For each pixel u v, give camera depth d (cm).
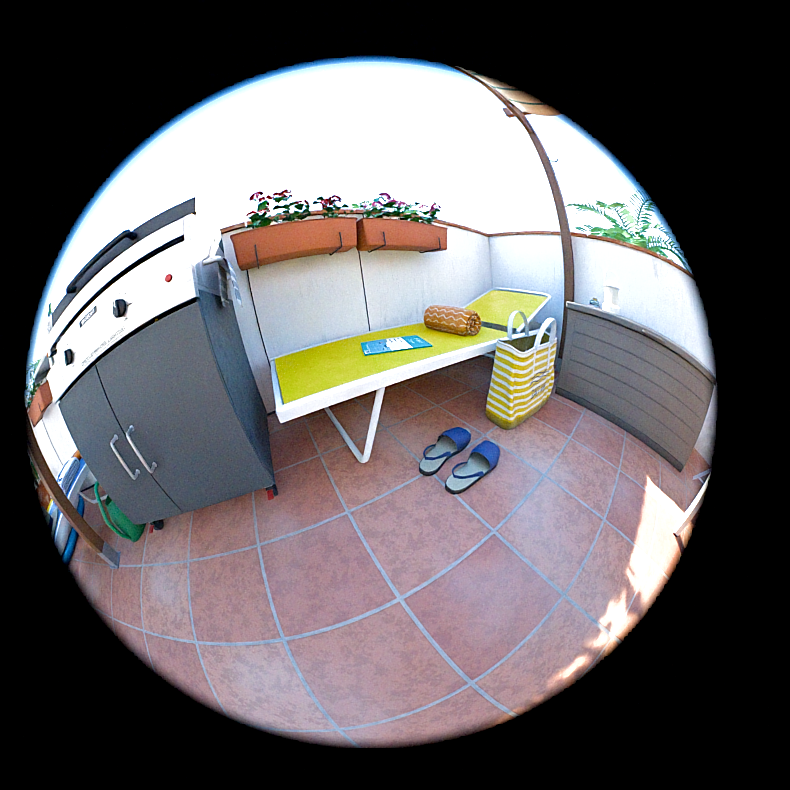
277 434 98.3
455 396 108.0
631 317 53.5
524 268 119.6
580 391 78.7
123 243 14.1
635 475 33.5
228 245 69.5
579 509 38.5
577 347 73.8
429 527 50.3
